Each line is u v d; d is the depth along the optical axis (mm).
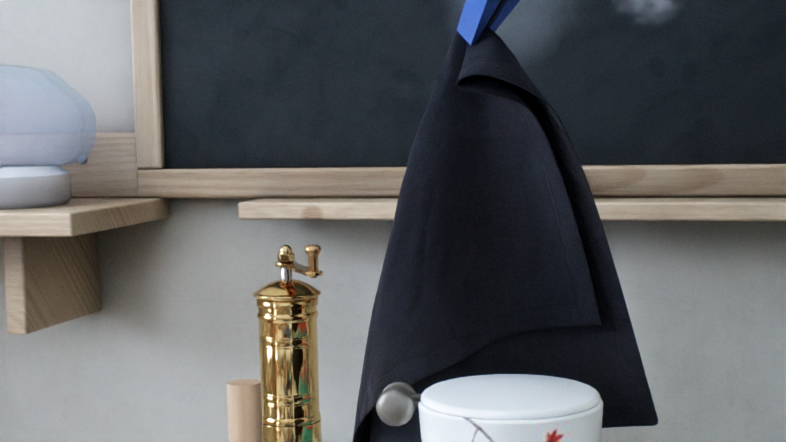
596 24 887
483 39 682
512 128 683
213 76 968
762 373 888
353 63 937
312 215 905
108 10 1000
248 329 991
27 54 1023
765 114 861
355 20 934
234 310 993
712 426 901
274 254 980
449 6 914
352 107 940
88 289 1003
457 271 683
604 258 677
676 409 906
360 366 969
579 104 895
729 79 866
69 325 1034
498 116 687
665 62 876
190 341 1006
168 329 1010
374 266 959
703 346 897
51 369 1042
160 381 1016
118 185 996
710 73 869
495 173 692
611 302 684
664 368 906
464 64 672
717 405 898
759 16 857
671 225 896
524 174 685
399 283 677
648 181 880
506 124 685
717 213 829
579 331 700
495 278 695
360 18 933
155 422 1020
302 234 972
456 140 688
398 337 671
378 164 939
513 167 688
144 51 975
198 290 1000
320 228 968
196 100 974
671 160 881
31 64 1023
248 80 961
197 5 967
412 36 923
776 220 820
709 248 891
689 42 871
